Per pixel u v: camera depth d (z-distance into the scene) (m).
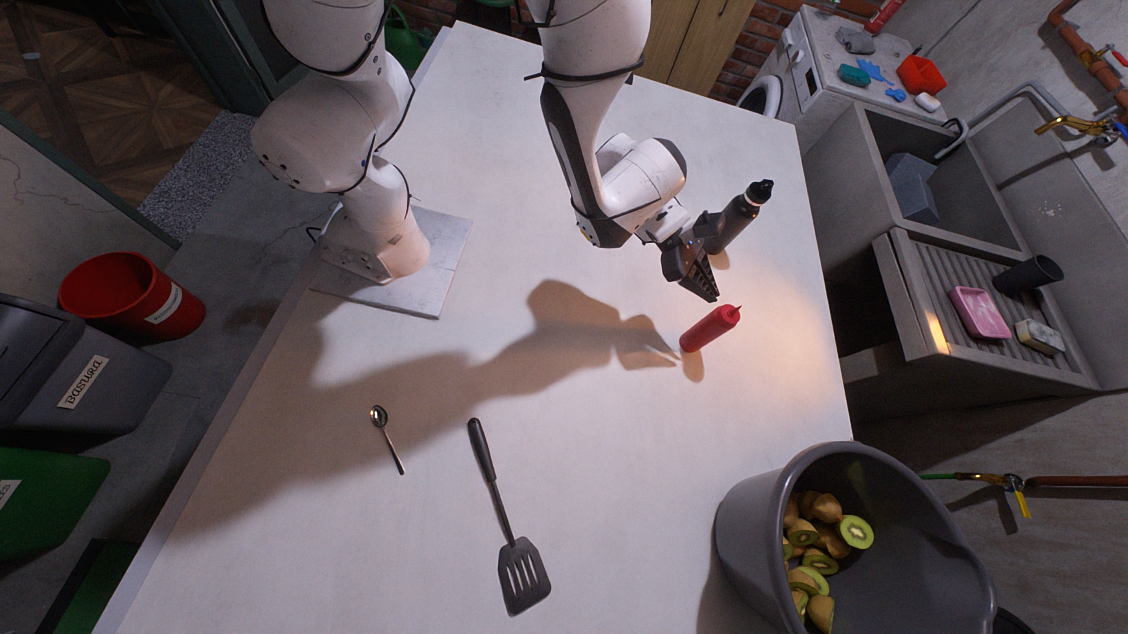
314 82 0.445
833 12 1.924
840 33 1.503
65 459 1.004
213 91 1.689
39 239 1.037
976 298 0.975
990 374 0.914
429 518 0.620
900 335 0.945
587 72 0.344
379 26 0.377
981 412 1.156
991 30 1.353
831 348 0.942
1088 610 0.874
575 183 0.459
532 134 1.054
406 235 0.702
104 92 1.682
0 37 1.697
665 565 0.660
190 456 1.181
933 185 1.390
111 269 1.179
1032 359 0.934
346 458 0.633
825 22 1.525
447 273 0.801
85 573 1.022
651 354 0.833
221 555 0.549
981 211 1.218
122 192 1.504
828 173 1.320
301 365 0.680
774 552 0.476
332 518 0.594
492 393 0.727
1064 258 1.028
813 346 0.933
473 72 1.117
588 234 0.534
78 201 1.107
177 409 1.231
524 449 0.696
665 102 1.245
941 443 1.244
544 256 0.887
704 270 0.681
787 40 1.573
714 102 1.302
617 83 0.362
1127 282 0.908
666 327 0.871
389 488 0.627
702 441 0.771
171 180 1.567
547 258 0.886
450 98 1.050
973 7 1.434
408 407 0.687
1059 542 0.942
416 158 0.936
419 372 0.717
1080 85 1.081
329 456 0.629
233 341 1.353
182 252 1.451
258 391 0.649
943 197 1.345
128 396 1.132
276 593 0.543
